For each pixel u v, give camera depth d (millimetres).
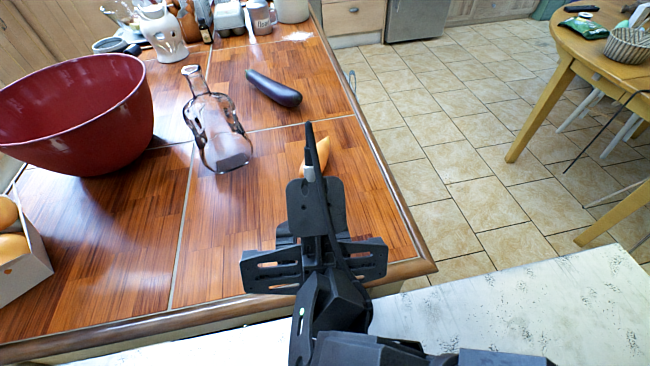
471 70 2427
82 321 371
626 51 993
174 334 486
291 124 627
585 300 371
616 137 1592
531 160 1711
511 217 1458
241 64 821
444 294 387
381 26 2686
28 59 2053
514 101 2109
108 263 425
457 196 1563
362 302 228
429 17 2640
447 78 2359
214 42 933
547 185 1581
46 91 556
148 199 504
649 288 375
